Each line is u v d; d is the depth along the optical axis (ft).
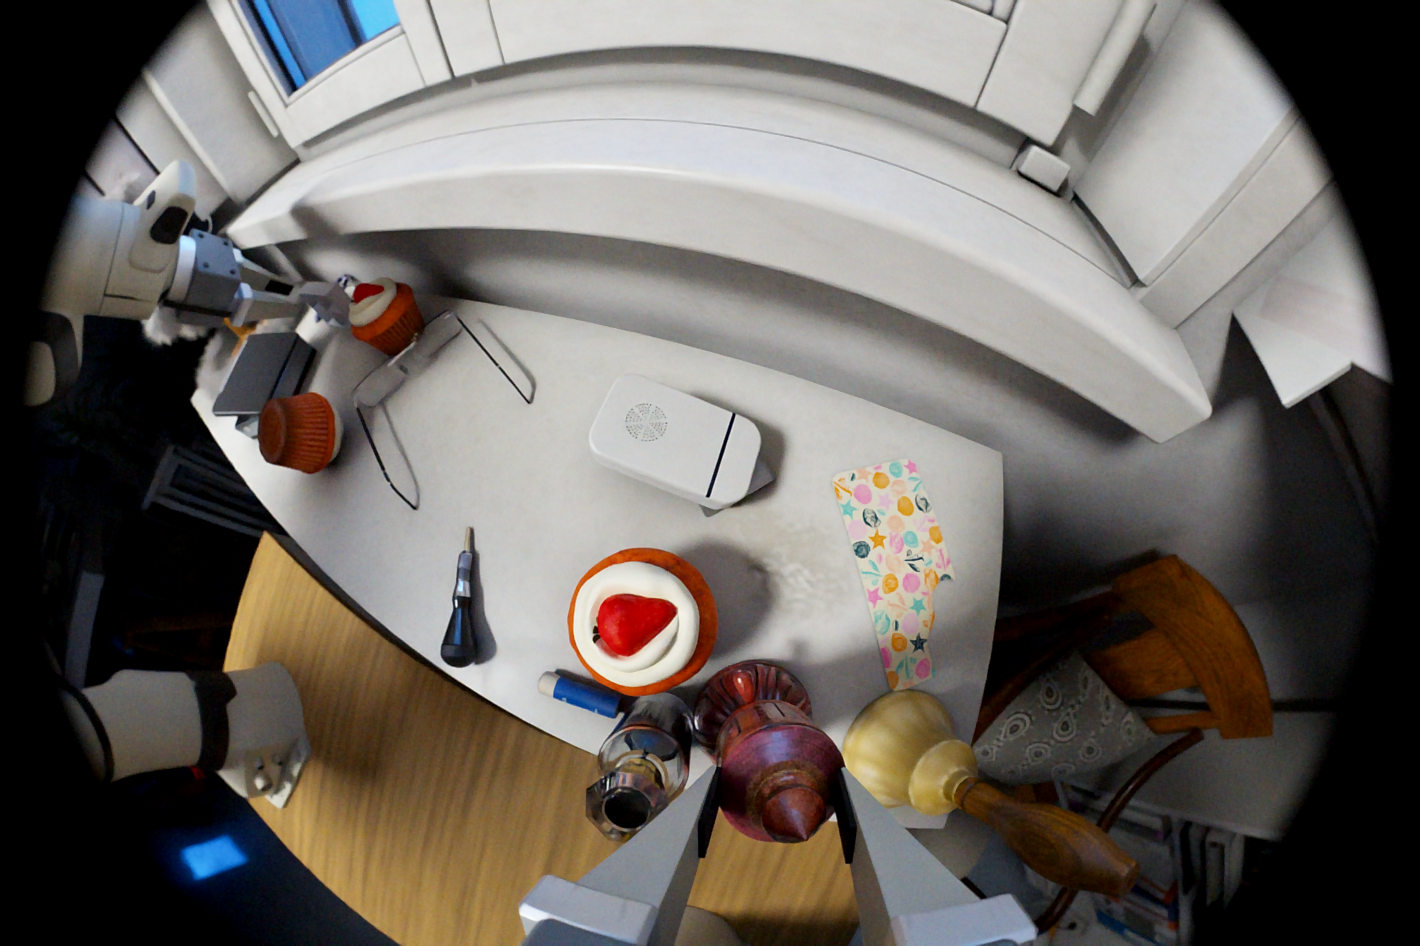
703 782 0.299
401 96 0.611
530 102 0.582
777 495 0.779
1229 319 0.251
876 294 0.440
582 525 0.743
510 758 0.863
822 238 0.396
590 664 0.466
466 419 0.842
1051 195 0.489
